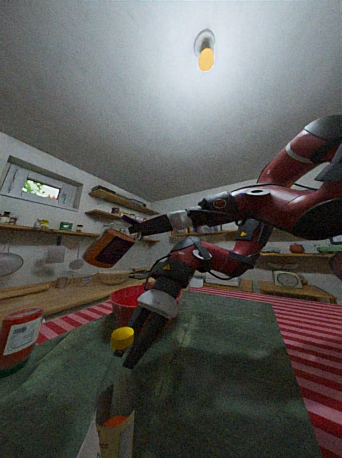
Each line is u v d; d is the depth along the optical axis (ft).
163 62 1.944
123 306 1.391
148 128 2.992
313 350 1.283
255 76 2.101
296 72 2.055
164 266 1.029
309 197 0.579
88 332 1.566
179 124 2.898
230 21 1.597
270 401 0.847
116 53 1.855
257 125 2.923
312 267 3.768
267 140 3.322
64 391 0.909
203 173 4.737
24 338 1.093
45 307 2.182
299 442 0.666
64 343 1.380
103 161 4.095
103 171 4.611
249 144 3.446
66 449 0.643
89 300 2.645
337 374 1.034
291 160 1.085
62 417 0.767
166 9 1.517
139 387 0.935
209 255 1.068
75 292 2.968
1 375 1.000
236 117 2.747
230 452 0.633
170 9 1.517
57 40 1.740
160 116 2.725
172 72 2.053
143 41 1.749
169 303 0.786
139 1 1.468
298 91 2.300
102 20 1.589
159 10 1.523
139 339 0.687
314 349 1.296
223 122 2.854
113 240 0.885
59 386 0.942
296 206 0.618
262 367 1.094
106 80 2.149
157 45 1.783
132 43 1.766
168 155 3.840
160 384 0.956
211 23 1.611
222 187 5.681
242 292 3.069
